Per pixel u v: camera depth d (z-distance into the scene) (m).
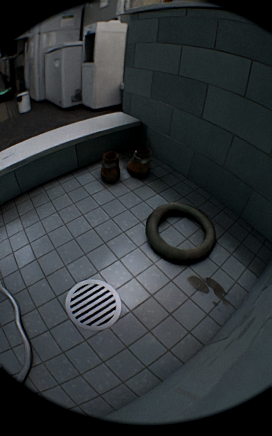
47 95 2.161
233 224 0.488
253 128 0.369
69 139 0.512
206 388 0.103
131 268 0.381
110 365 0.241
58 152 0.514
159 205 0.512
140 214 0.485
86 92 1.765
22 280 0.324
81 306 0.312
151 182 0.576
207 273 0.385
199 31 0.313
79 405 0.169
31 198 0.489
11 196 0.474
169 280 0.369
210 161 0.510
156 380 0.226
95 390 0.200
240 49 0.277
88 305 0.315
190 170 0.582
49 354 0.233
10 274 0.326
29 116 1.836
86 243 0.411
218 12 0.238
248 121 0.370
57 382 0.195
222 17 0.243
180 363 0.251
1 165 0.412
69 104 1.875
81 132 0.547
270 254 0.425
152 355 0.261
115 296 0.335
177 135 0.557
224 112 0.406
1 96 2.550
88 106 1.858
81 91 1.859
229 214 0.513
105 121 0.618
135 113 0.648
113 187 0.546
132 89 0.599
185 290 0.356
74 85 1.750
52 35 1.595
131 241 0.427
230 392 0.072
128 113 0.677
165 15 0.334
